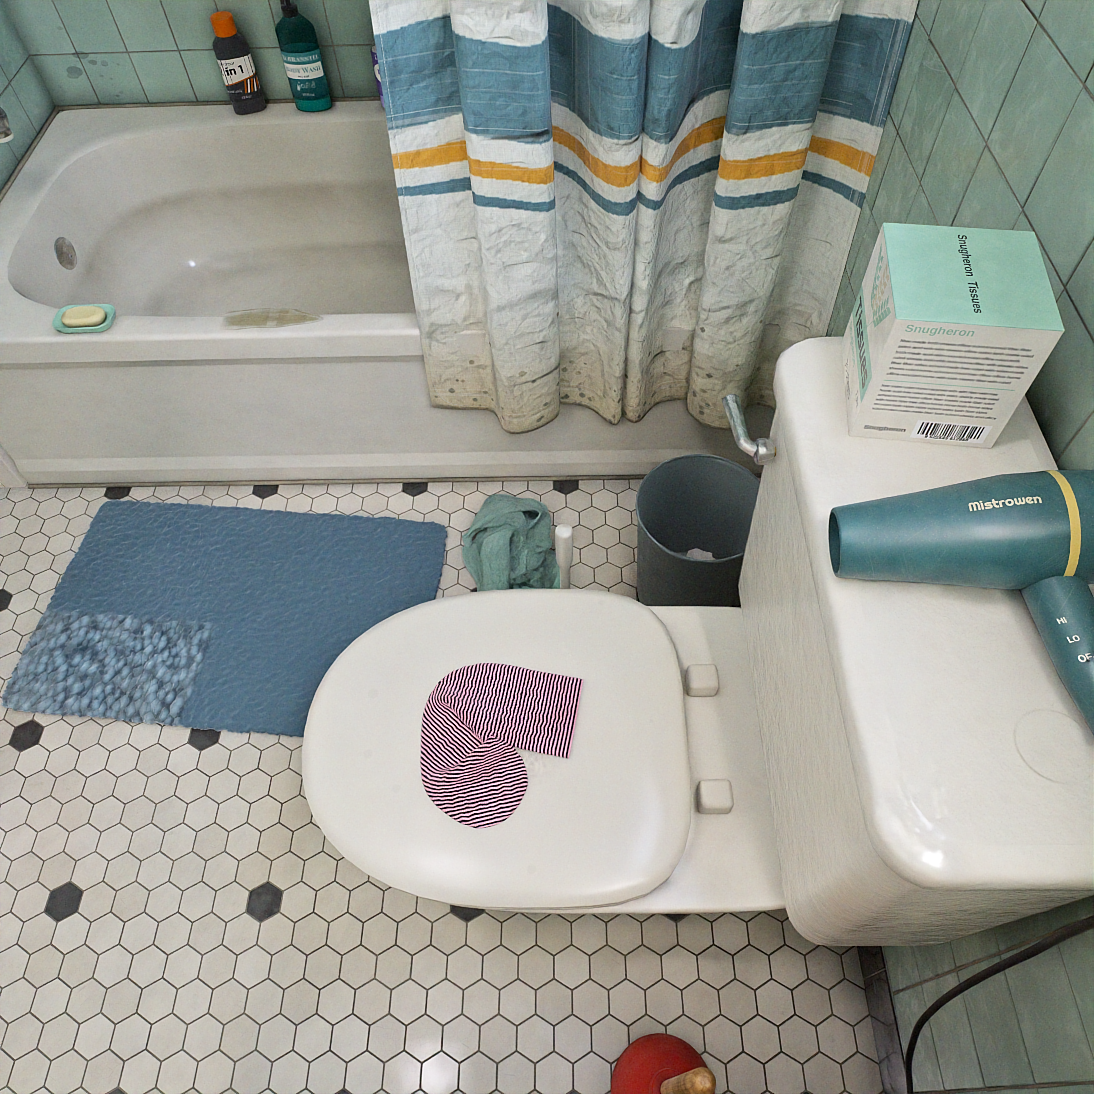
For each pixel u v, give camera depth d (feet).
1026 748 1.766
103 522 5.397
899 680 1.862
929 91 3.008
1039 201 2.325
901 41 3.204
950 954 2.928
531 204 3.677
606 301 4.210
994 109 2.557
